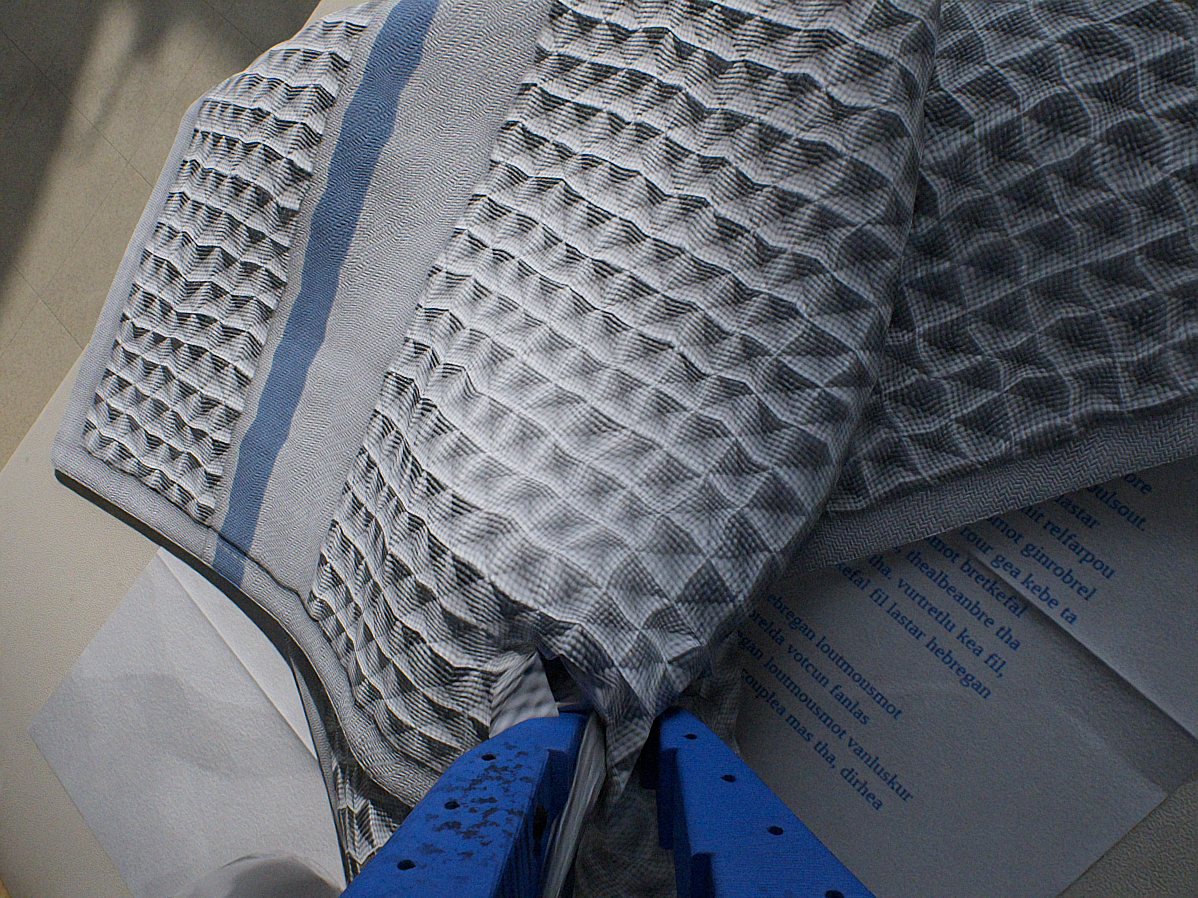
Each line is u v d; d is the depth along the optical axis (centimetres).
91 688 18.5
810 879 7.3
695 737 9.9
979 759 12.3
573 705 10.6
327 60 15.6
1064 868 11.8
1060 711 12.0
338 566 14.8
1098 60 11.1
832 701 13.1
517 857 8.0
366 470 14.7
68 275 140.4
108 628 18.5
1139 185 11.1
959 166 11.8
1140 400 11.4
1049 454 11.9
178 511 17.7
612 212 13.3
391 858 7.5
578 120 14.0
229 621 17.3
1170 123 11.0
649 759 10.7
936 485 12.5
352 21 15.6
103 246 138.0
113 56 140.6
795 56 11.7
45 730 18.9
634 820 10.4
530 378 12.6
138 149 136.9
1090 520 12.1
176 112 134.5
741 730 13.6
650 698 10.0
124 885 17.8
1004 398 12.0
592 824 11.1
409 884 7.1
